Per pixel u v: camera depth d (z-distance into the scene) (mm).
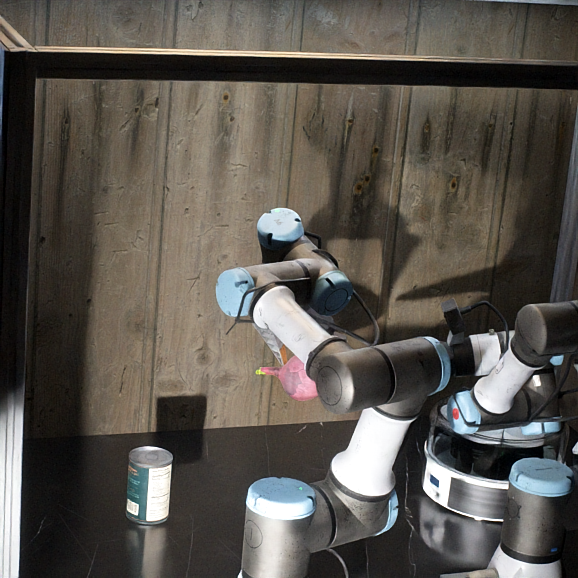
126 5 2438
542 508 2125
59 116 2459
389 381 1916
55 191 2496
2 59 1622
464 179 2743
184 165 2557
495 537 2419
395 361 1928
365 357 1911
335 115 2620
